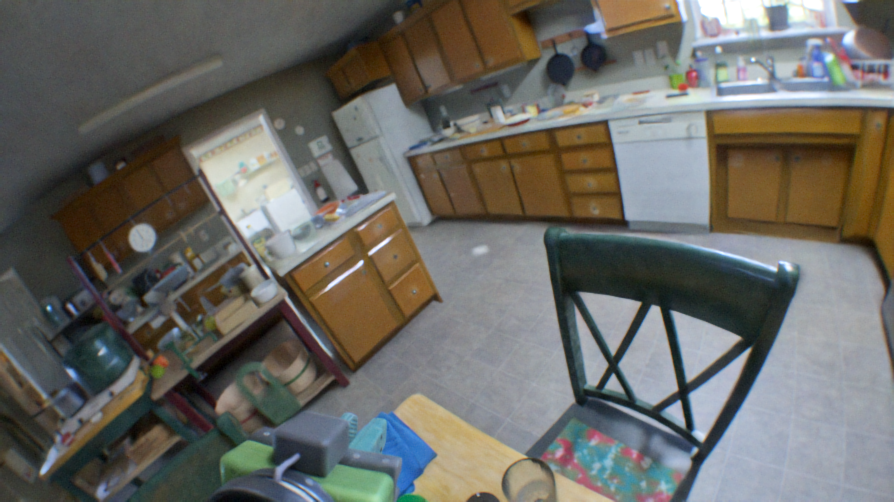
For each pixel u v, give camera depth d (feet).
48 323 6.474
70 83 3.400
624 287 1.958
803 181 3.723
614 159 6.354
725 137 4.384
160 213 8.210
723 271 1.350
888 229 2.289
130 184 7.470
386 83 12.549
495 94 9.592
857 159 2.647
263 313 5.060
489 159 8.915
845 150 2.866
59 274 6.749
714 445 1.603
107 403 3.712
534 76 8.318
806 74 3.408
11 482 3.743
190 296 8.344
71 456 2.973
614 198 6.844
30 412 5.766
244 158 19.948
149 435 4.089
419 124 11.800
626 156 6.033
